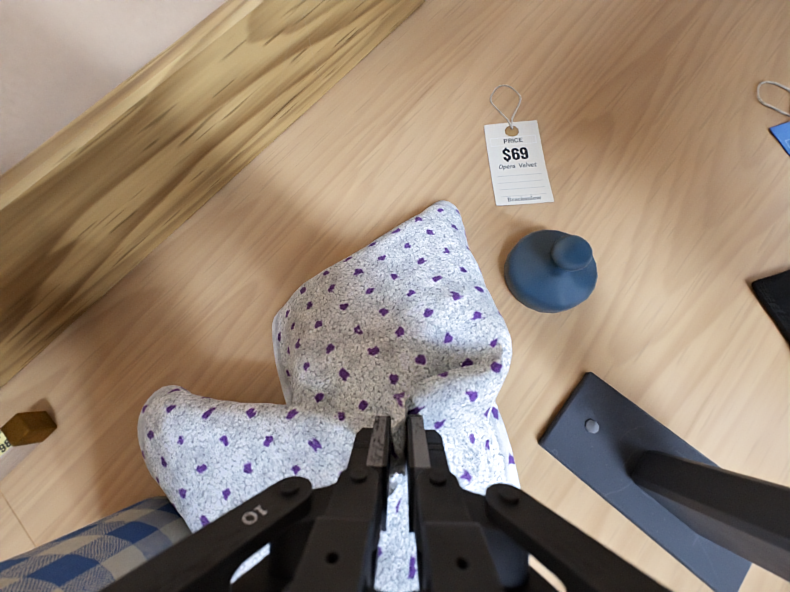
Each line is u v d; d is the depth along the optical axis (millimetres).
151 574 61
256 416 158
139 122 190
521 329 220
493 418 170
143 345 233
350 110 283
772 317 213
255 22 205
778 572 133
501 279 231
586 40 289
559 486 192
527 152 259
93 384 227
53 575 113
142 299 243
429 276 184
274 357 225
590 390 201
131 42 194
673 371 207
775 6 286
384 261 198
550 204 245
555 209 244
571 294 204
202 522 156
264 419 156
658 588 59
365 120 279
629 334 215
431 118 275
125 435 216
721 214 235
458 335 160
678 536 177
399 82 289
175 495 163
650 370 208
